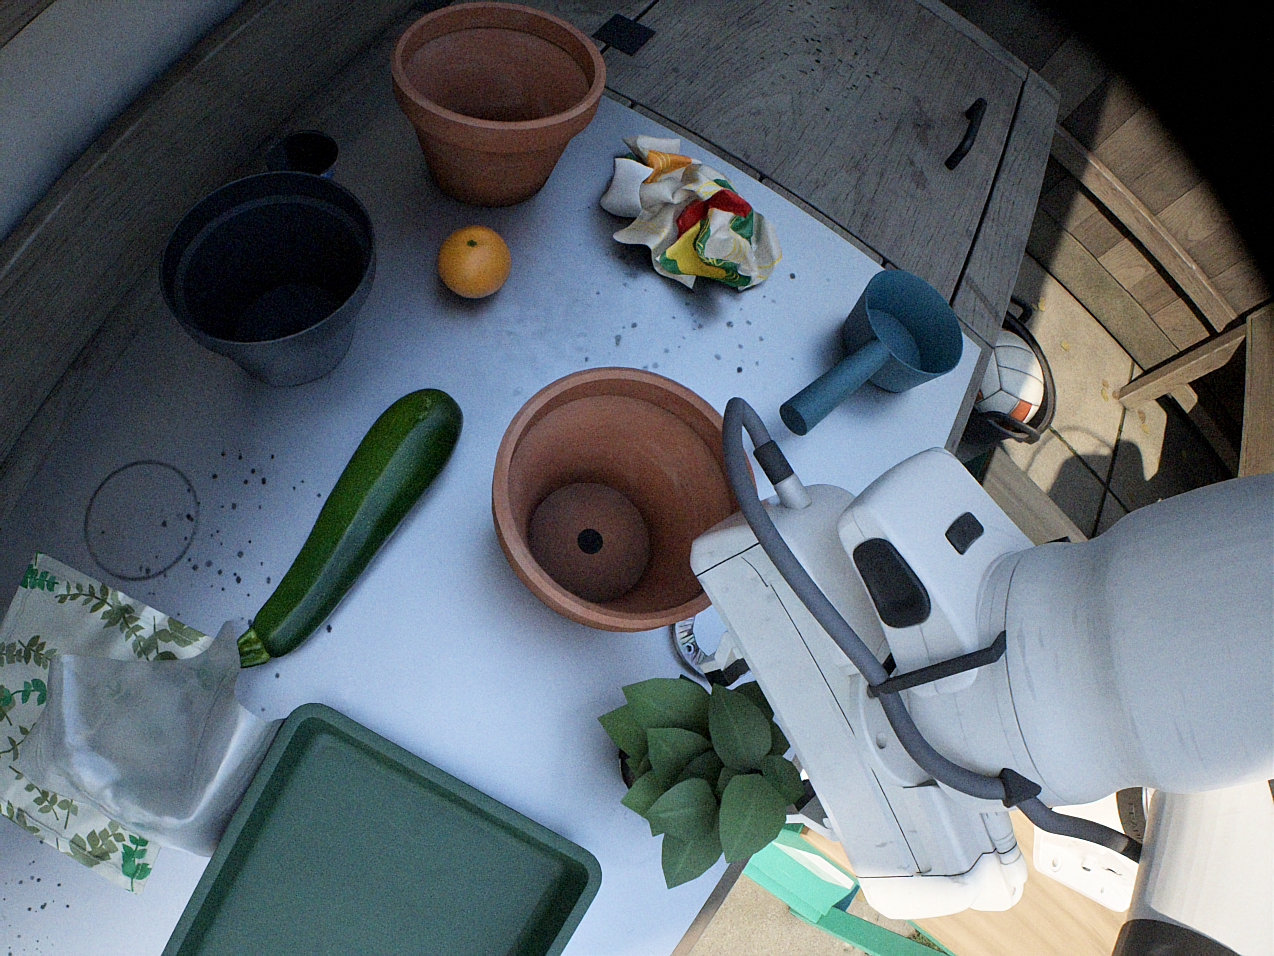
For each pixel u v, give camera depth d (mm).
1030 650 202
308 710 478
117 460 526
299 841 514
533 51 446
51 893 516
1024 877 278
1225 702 137
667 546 489
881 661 297
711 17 544
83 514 525
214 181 523
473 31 438
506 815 476
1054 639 194
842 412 528
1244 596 127
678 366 528
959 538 234
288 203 447
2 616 523
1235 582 129
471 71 473
